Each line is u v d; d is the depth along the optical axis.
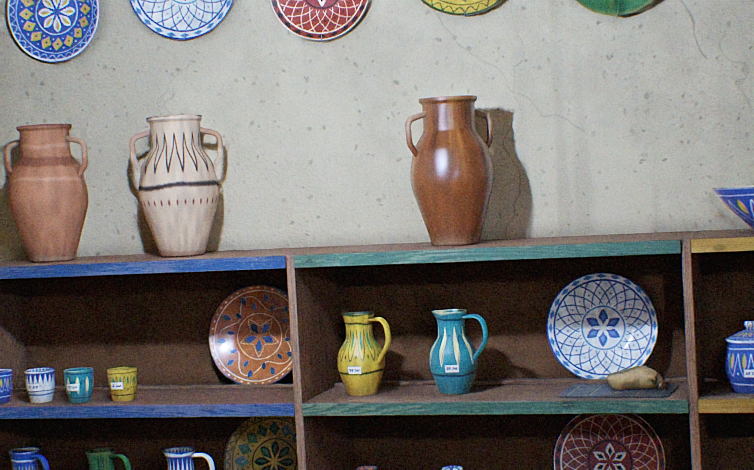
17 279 3.842
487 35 3.493
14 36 3.792
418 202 3.331
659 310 3.411
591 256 3.112
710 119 3.364
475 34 3.501
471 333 3.537
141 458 3.795
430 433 3.579
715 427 3.392
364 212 3.602
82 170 3.599
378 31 3.566
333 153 3.615
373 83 3.577
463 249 3.187
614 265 3.434
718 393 3.128
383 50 3.565
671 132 3.389
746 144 3.345
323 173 3.625
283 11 3.597
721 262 3.367
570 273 3.463
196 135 3.506
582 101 3.441
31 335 3.861
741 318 3.362
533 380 3.411
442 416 3.569
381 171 3.584
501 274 3.508
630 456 3.428
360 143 3.594
